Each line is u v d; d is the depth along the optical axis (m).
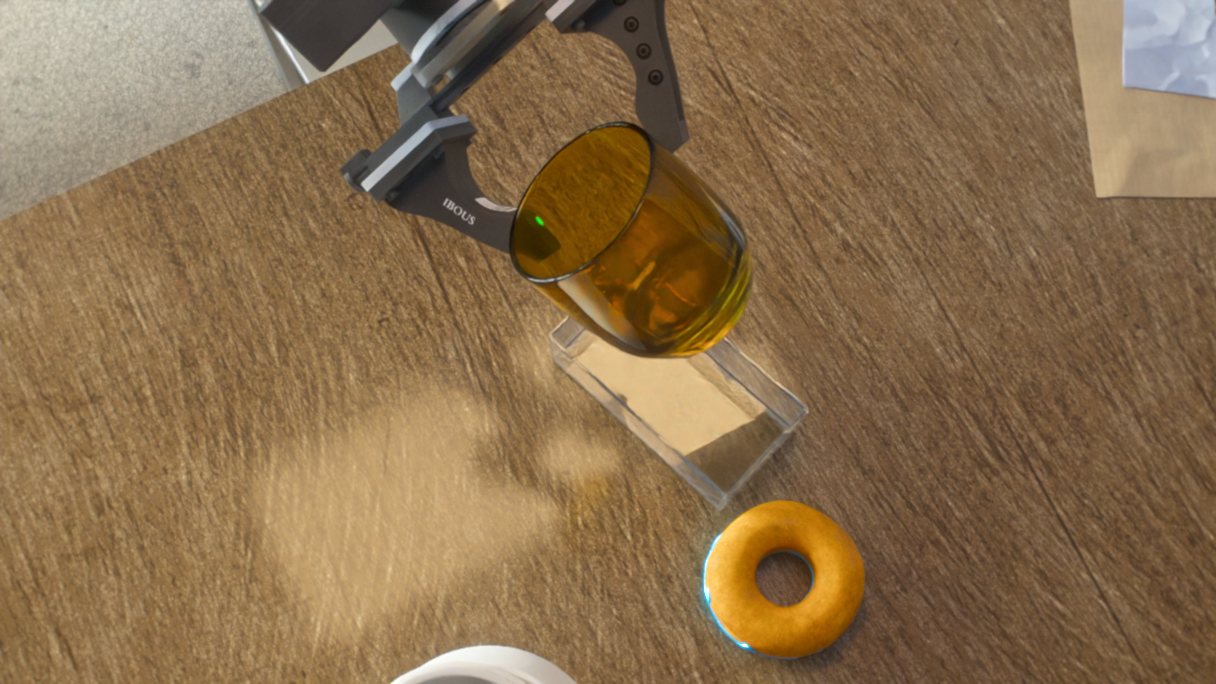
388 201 0.533
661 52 0.492
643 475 0.786
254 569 0.765
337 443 0.791
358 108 0.870
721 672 0.746
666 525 0.775
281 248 0.835
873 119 0.870
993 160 0.860
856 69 0.883
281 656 0.748
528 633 0.753
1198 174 0.855
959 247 0.838
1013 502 0.781
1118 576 0.766
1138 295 0.827
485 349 0.812
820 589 0.732
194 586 0.761
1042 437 0.795
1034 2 0.902
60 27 1.815
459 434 0.794
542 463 0.788
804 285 0.828
